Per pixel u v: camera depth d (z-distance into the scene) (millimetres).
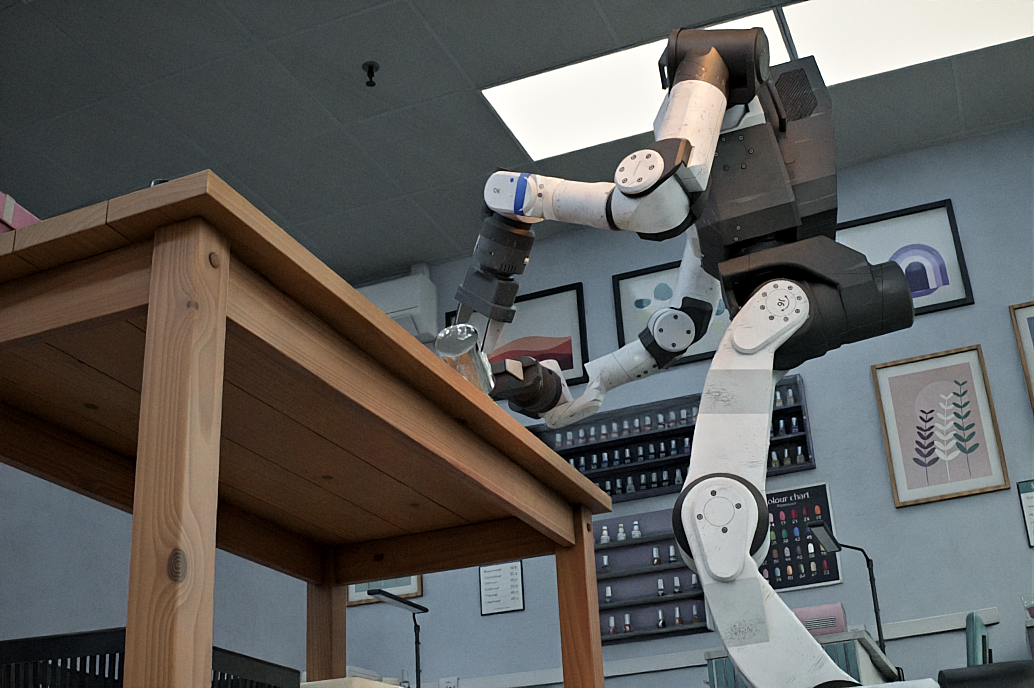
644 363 2321
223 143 5012
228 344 1475
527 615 5236
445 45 4522
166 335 1153
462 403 1693
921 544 4733
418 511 2150
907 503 4791
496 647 5234
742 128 1988
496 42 4526
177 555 1055
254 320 1284
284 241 1285
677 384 5374
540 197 1903
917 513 4783
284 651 5290
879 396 4993
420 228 5757
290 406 1668
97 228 1206
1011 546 4600
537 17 4407
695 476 1851
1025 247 5009
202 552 1088
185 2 4200
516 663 5174
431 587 5453
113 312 1214
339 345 1455
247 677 1386
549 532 2044
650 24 4479
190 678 1032
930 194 5255
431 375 1597
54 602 4020
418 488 2030
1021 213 5068
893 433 4927
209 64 4527
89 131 4862
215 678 1327
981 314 4978
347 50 4514
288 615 5384
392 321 1499
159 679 1015
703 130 1824
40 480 4082
